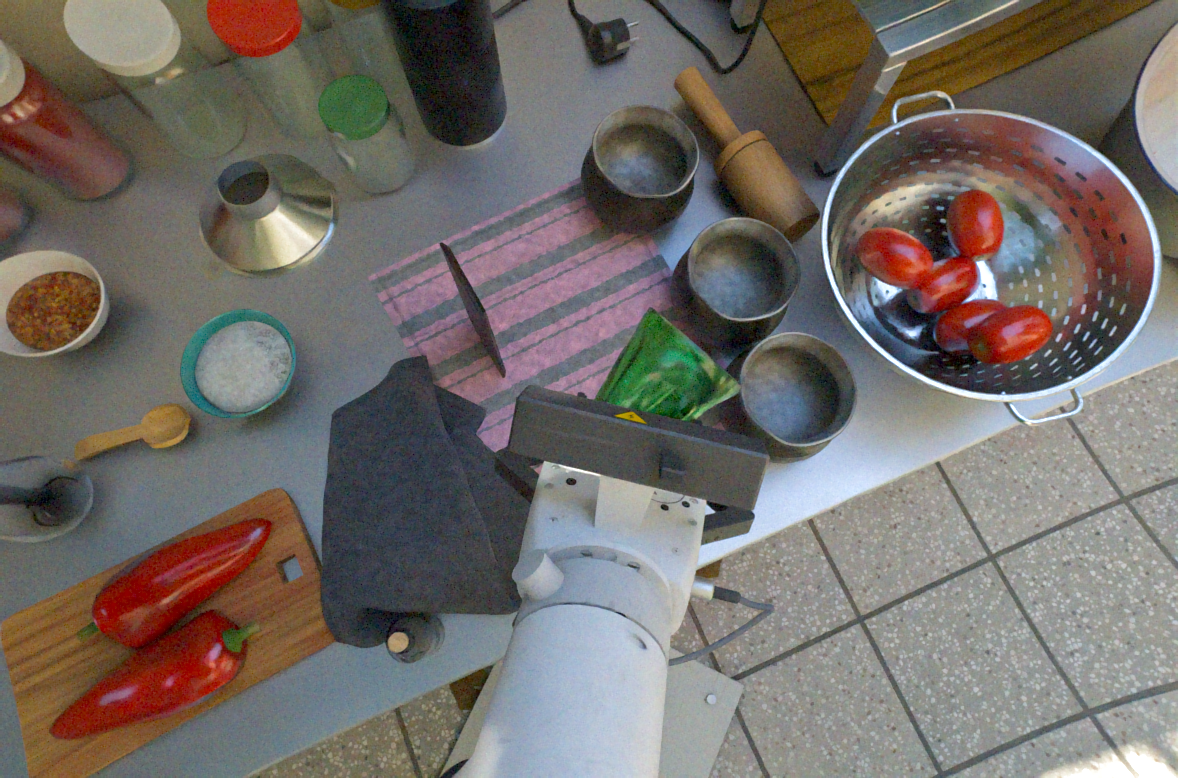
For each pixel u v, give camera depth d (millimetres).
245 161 725
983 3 613
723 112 759
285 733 644
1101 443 1484
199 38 807
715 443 331
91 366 734
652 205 698
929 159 717
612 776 252
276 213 737
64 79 802
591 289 749
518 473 424
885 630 1389
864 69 643
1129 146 709
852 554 1426
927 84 812
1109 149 748
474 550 633
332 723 646
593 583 321
